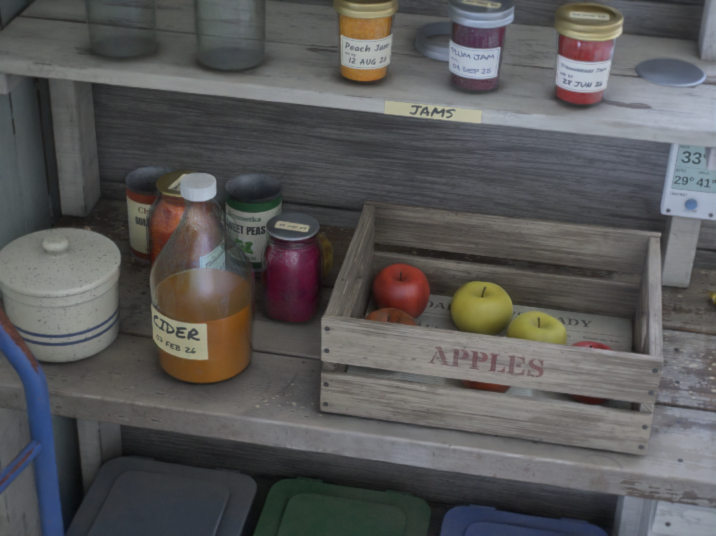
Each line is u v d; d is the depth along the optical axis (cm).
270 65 156.5
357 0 148.0
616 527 203.1
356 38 149.2
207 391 156.6
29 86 182.0
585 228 165.4
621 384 143.8
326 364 150.8
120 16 168.3
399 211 168.9
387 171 188.4
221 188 194.9
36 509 184.5
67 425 213.3
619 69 158.5
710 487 145.7
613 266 167.4
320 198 192.7
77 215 190.5
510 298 172.7
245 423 153.0
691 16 168.9
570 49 145.5
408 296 165.1
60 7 170.4
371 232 168.5
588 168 182.6
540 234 167.0
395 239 171.2
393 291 165.0
